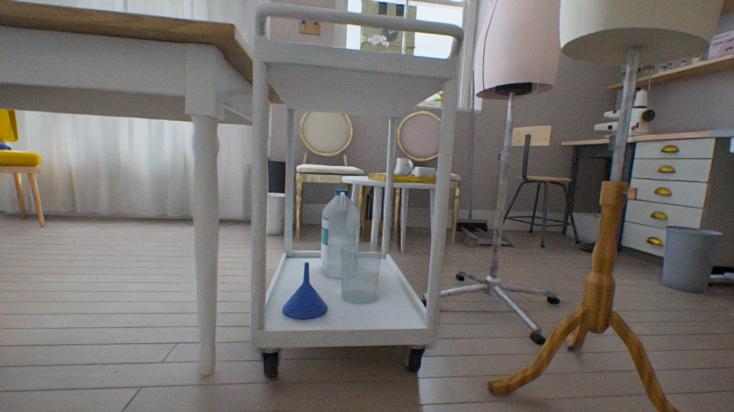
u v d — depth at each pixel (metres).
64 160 2.327
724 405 0.782
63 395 0.700
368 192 2.706
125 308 1.094
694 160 1.765
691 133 1.765
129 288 1.252
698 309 1.352
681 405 0.774
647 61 0.792
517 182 2.859
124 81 0.680
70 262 1.495
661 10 0.606
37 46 0.652
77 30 0.645
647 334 1.114
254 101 0.654
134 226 2.256
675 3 0.606
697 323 1.220
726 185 1.715
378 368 0.850
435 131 2.556
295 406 0.705
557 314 1.231
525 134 2.379
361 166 2.670
